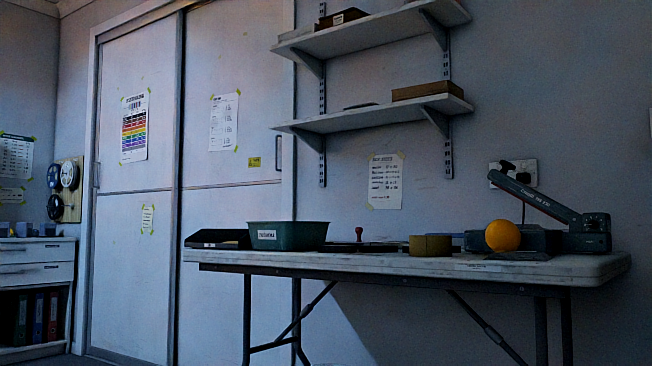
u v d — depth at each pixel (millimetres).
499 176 1376
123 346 2892
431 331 1718
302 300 2075
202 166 2631
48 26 3576
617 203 1406
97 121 3243
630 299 1371
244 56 2492
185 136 2738
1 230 2918
